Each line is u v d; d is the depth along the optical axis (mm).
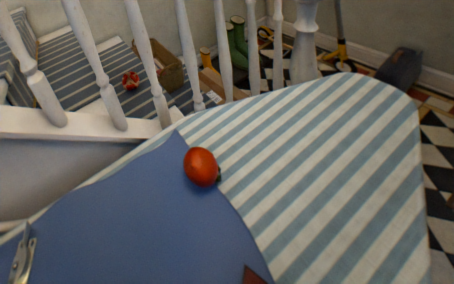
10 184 400
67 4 362
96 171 479
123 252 325
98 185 418
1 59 613
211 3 1689
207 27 1741
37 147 403
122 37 1442
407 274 246
